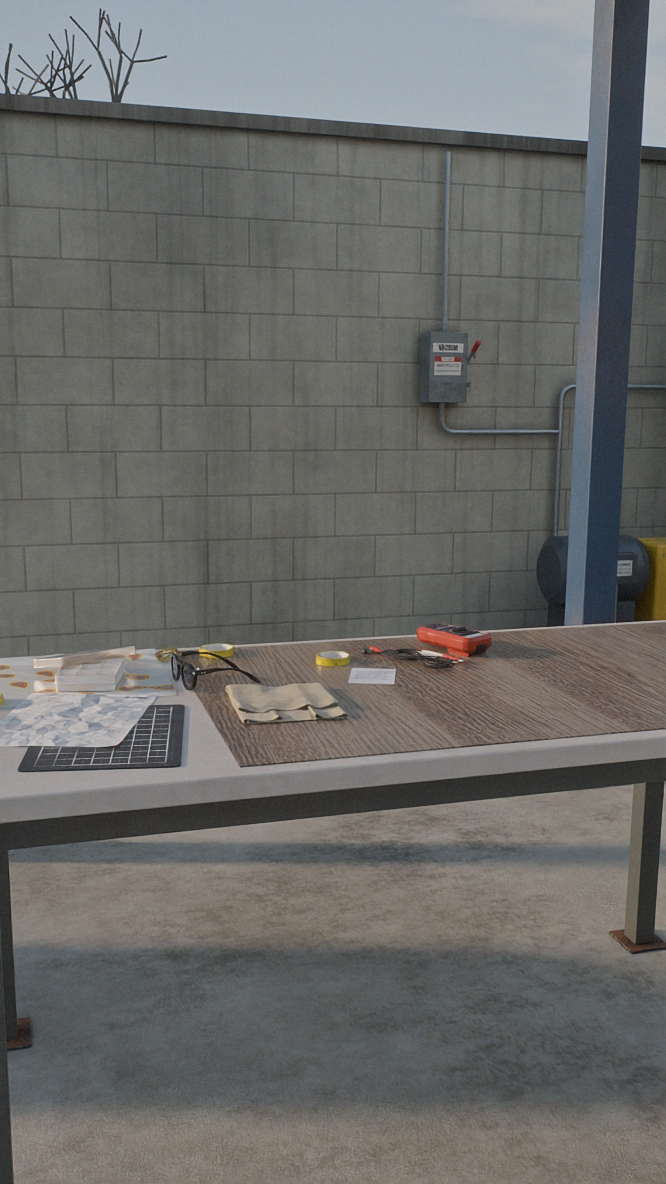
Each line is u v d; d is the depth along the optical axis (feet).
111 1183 5.697
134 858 9.696
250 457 16.029
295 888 9.128
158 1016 7.232
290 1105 6.334
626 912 8.288
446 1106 6.335
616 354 10.881
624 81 10.384
